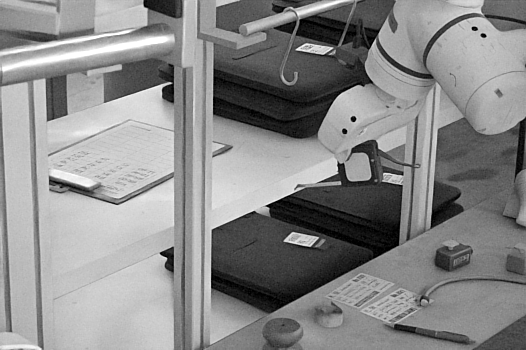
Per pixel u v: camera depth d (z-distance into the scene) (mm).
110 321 2693
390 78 1918
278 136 2591
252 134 2597
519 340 2149
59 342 2615
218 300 2783
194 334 2121
